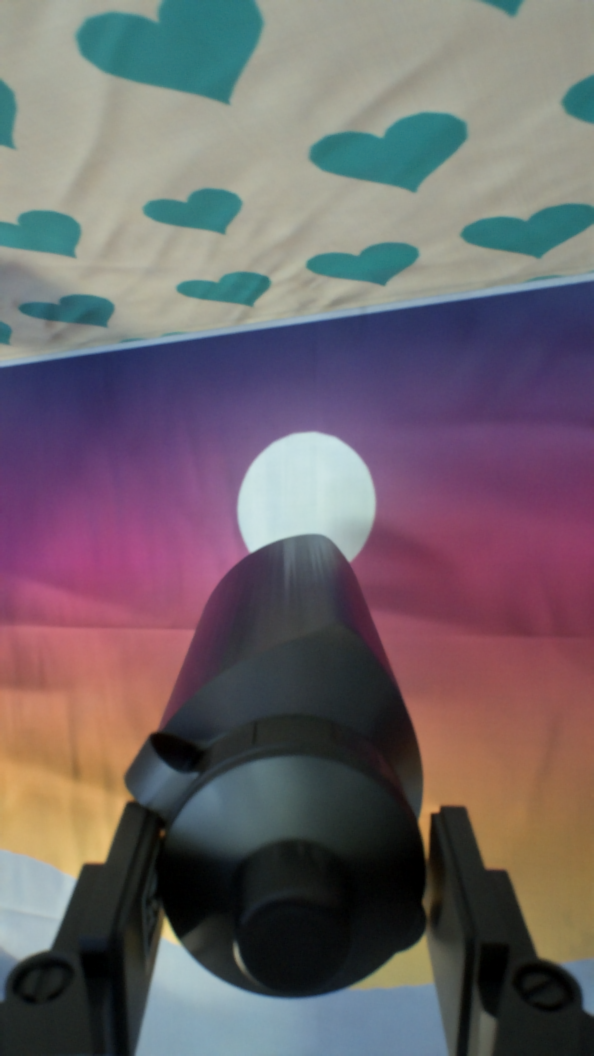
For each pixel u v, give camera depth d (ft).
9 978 0.418
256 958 0.473
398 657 1.562
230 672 0.651
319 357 1.673
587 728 1.416
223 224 1.279
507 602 1.486
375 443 1.611
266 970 0.475
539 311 1.499
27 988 0.414
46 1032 0.388
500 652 1.485
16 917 1.888
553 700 1.442
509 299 1.523
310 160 1.090
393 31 0.840
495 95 0.948
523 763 1.455
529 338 1.503
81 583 1.878
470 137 1.035
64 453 1.924
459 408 1.547
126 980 0.450
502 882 0.517
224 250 1.375
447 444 1.552
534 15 0.817
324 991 0.547
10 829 1.913
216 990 1.669
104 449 1.878
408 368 1.594
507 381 1.514
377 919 0.530
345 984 0.546
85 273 1.474
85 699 1.851
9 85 0.930
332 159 1.088
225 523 1.735
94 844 1.814
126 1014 0.454
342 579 0.889
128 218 1.259
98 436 1.887
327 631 0.674
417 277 1.491
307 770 0.518
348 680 0.648
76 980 0.417
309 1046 1.580
